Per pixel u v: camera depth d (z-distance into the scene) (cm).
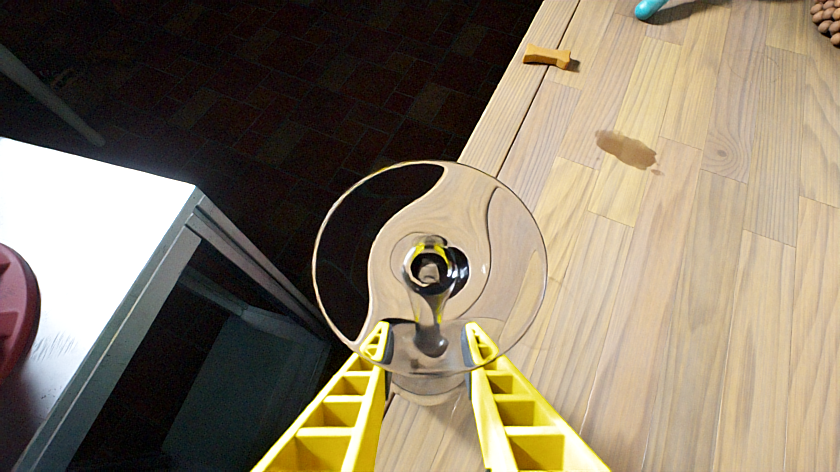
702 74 41.9
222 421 85.8
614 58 43.1
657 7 44.7
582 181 35.9
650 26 45.5
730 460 25.8
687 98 40.3
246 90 166.2
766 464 25.6
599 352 29.0
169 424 108.4
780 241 32.9
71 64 163.1
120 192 40.1
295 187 143.5
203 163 149.0
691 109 39.6
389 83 166.9
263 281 59.0
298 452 8.2
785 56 42.9
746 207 34.4
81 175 41.2
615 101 40.3
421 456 26.1
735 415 27.0
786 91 40.6
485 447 9.3
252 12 190.1
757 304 30.5
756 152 37.1
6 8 193.9
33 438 30.0
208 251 48.5
